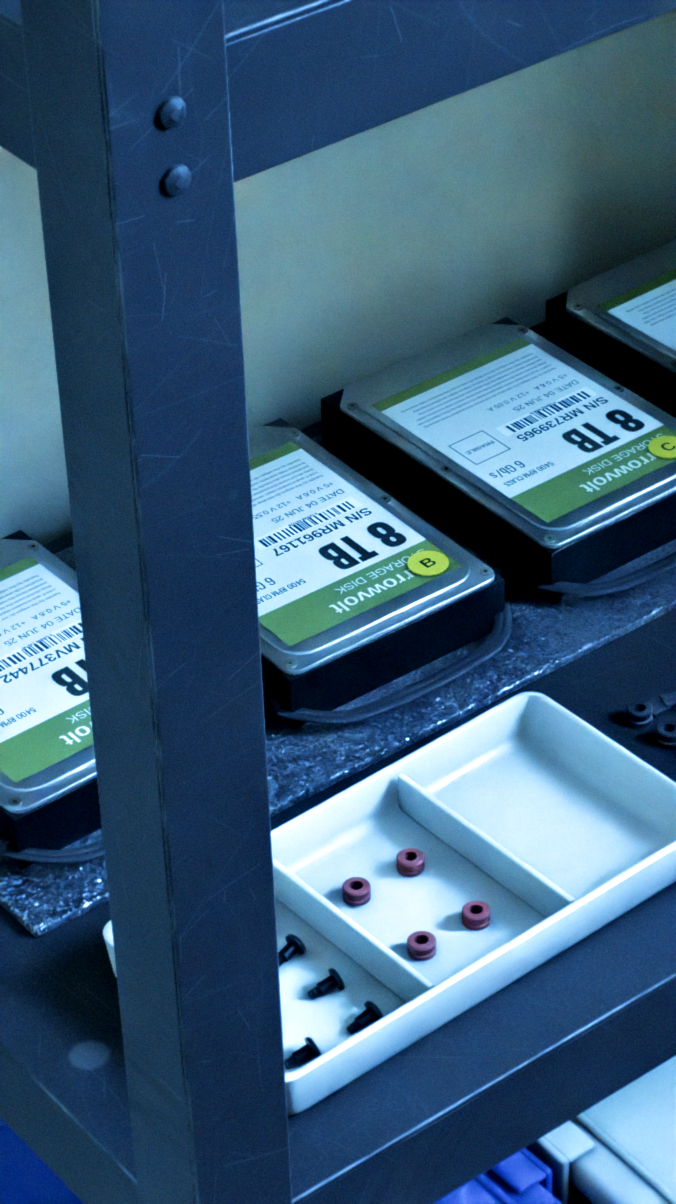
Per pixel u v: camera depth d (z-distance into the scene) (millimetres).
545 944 1052
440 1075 1021
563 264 1429
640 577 1226
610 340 1337
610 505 1229
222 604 826
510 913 1077
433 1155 1015
